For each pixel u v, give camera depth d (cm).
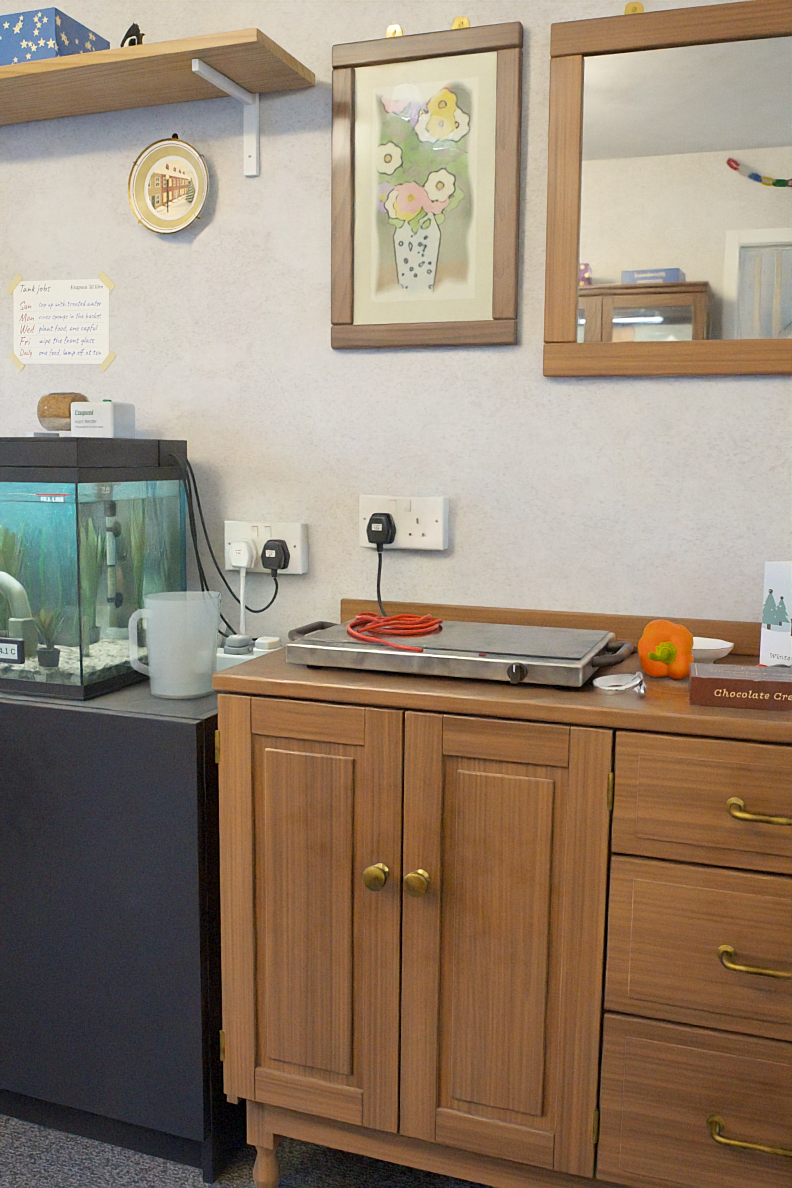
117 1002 160.8
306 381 182.3
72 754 158.1
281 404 184.4
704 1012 126.5
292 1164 166.4
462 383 173.1
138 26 175.1
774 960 122.7
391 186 172.1
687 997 126.7
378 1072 142.6
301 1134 150.7
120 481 167.1
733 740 122.5
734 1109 126.3
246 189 181.9
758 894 122.7
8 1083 170.4
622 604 168.6
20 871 164.1
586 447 167.6
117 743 155.1
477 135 166.4
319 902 142.7
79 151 192.1
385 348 176.8
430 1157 144.1
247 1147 170.5
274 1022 147.4
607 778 127.2
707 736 124.6
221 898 147.7
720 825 123.0
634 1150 131.2
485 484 173.8
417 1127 141.6
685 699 130.5
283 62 163.5
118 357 194.3
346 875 140.9
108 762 156.0
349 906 141.3
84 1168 164.5
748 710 125.0
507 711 130.2
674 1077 128.4
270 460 186.4
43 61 167.4
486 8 164.7
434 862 136.1
